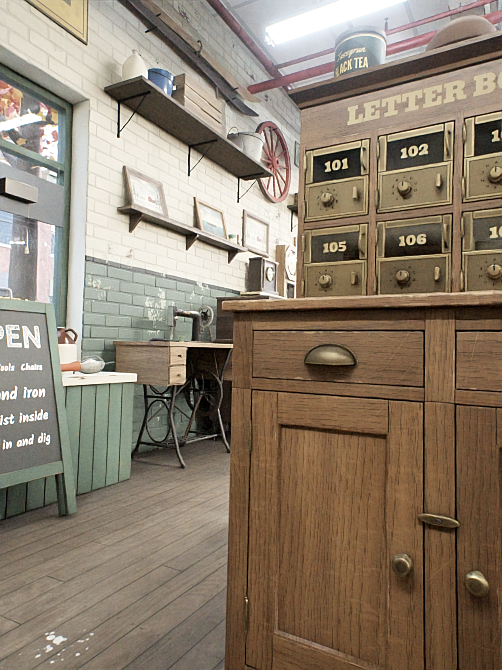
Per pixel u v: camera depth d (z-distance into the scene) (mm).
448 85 994
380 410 827
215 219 3969
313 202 1122
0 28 2411
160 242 3424
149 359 2811
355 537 848
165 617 1290
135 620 1275
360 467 849
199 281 3837
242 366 963
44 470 1953
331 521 870
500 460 742
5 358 1924
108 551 1691
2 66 2570
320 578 876
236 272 4324
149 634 1215
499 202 935
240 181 4387
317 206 1117
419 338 801
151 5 3257
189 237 3662
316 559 881
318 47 4371
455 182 974
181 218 3635
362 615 837
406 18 3993
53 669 1086
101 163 2955
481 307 759
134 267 3200
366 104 1075
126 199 3140
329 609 865
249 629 929
